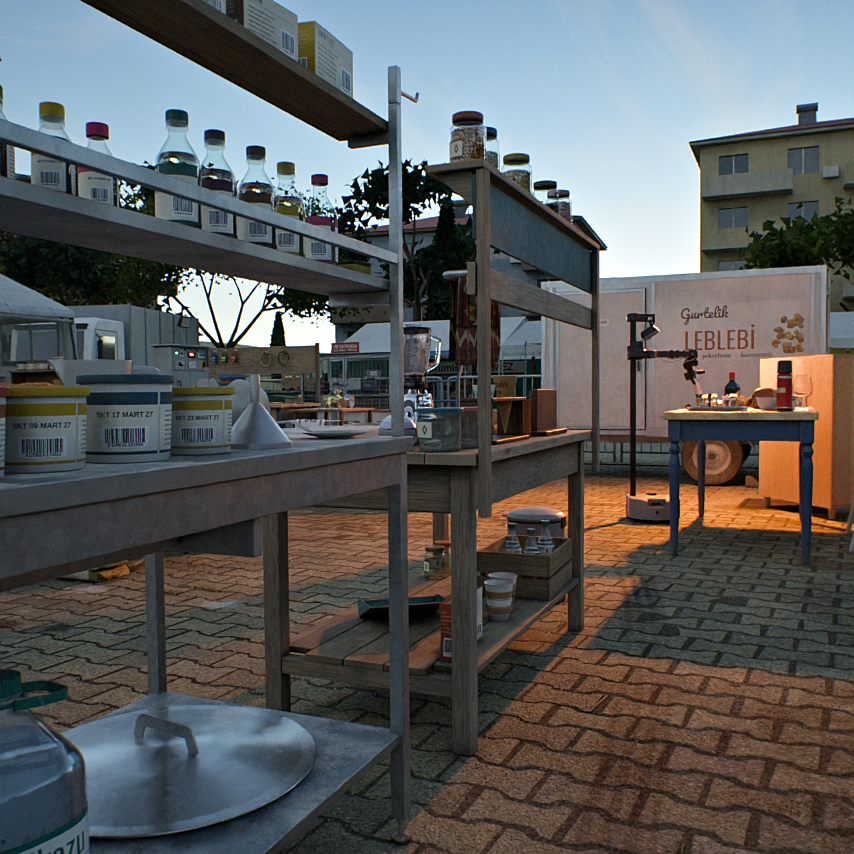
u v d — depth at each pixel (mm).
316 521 5924
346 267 1584
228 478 1115
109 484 920
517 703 2423
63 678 2671
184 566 4401
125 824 1286
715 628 3169
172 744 1517
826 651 2877
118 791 1365
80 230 1009
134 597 3734
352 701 2451
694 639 3041
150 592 1889
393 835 1684
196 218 1172
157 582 1887
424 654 2232
